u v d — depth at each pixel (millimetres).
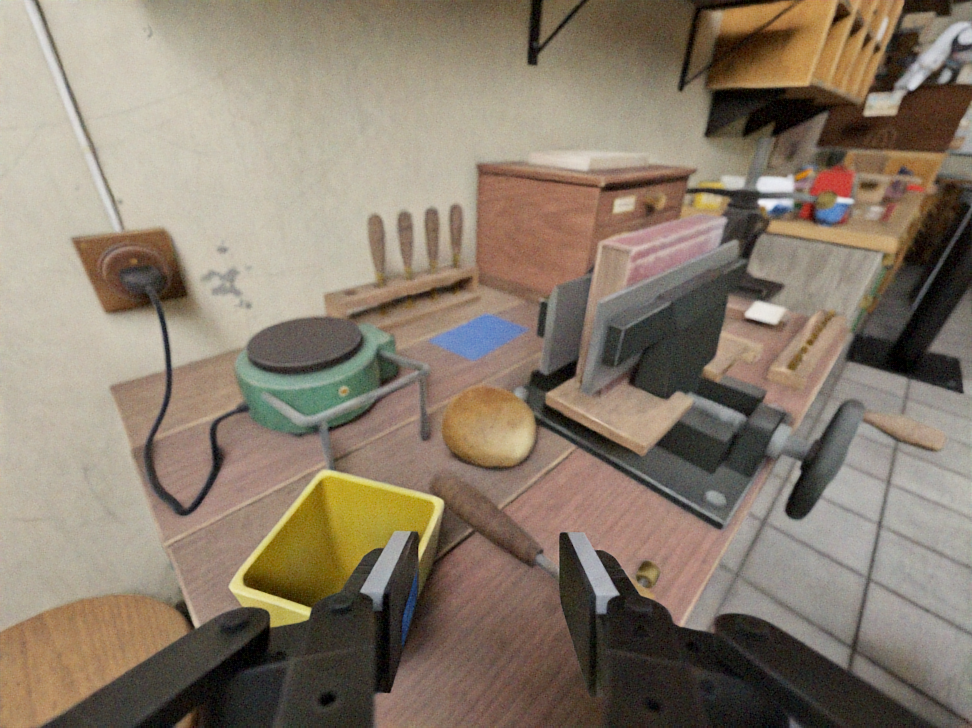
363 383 446
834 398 2076
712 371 455
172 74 449
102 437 532
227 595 292
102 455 540
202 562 313
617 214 680
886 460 1686
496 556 324
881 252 1134
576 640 101
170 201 490
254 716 72
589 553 108
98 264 453
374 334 507
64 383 485
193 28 447
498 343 640
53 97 397
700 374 453
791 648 69
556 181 659
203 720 71
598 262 354
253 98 508
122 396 494
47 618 469
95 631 461
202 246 530
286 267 614
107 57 411
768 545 1323
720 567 1252
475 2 662
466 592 299
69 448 512
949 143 2229
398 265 752
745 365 601
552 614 287
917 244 4270
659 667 59
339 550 297
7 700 405
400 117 648
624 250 334
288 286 627
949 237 3033
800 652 68
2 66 369
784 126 1883
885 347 2566
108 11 400
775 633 73
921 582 1224
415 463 411
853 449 1740
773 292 1085
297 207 592
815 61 1104
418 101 659
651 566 304
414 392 518
